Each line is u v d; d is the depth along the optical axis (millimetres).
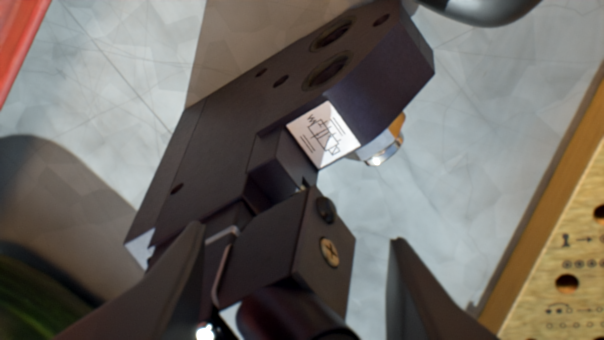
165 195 235
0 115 300
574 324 277
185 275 144
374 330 311
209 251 193
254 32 278
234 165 222
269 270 167
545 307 277
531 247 278
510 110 276
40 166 305
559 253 270
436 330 130
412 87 230
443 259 298
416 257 156
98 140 299
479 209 289
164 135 295
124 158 300
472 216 291
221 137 245
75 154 302
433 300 140
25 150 304
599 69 268
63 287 311
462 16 244
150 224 224
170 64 286
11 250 319
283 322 153
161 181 246
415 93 230
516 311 278
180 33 282
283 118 225
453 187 288
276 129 225
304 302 156
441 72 275
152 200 238
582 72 269
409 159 287
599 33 264
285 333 151
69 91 294
